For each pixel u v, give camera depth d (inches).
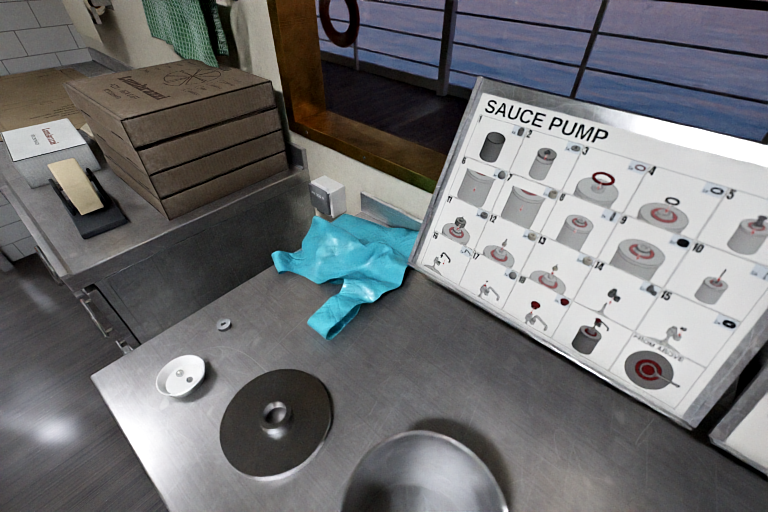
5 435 52.38
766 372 15.62
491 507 13.77
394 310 27.65
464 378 23.50
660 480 19.25
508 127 21.01
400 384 23.11
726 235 16.07
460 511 17.49
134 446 20.07
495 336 26.01
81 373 59.86
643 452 20.29
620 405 22.32
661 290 17.60
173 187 31.94
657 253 17.55
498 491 12.91
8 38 64.74
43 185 37.14
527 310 21.36
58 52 70.30
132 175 33.89
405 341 25.56
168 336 25.53
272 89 34.99
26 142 37.86
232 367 23.80
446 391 22.81
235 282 40.42
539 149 20.16
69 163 30.61
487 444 20.47
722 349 16.51
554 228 20.10
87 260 28.93
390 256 29.72
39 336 65.12
